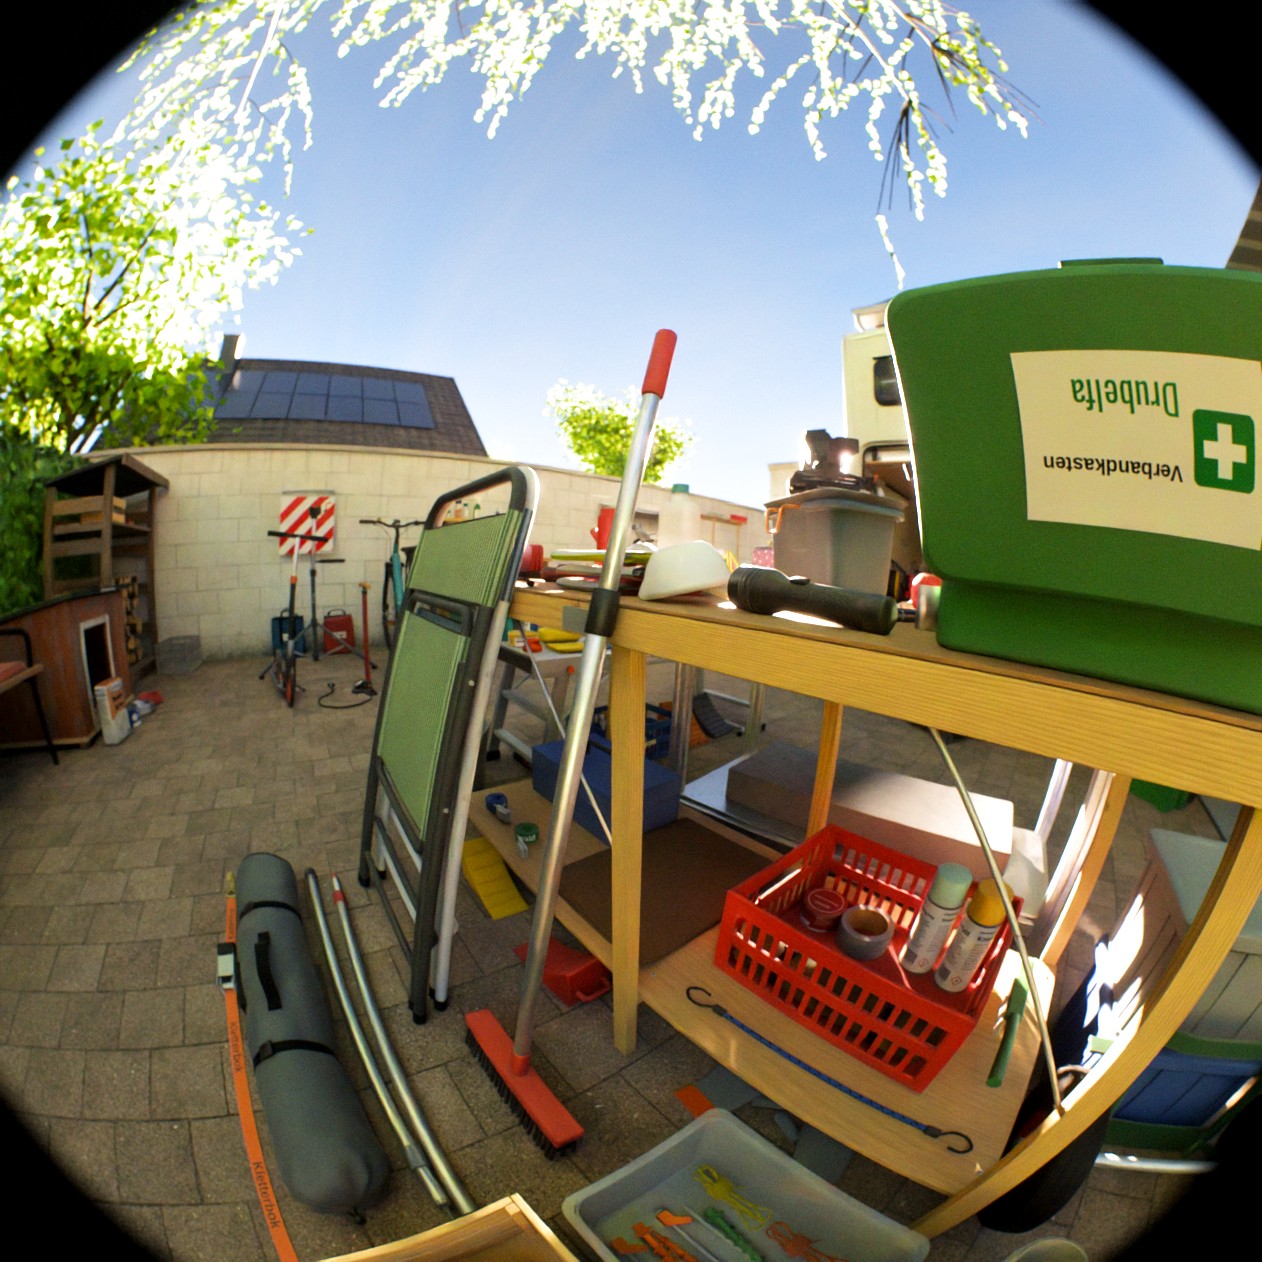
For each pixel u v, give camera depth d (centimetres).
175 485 240.3
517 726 221.6
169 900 63.1
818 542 52.0
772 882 84.5
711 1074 53.1
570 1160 37.3
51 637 91.7
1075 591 16.7
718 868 89.3
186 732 153.8
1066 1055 33.1
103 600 133.9
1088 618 18.2
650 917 73.9
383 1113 38.4
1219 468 7.9
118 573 216.0
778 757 135.1
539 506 476.6
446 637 70.1
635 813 52.3
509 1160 35.8
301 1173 18.9
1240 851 8.4
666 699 282.3
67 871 49.5
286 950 56.0
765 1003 54.4
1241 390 5.4
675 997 56.5
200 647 273.5
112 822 77.3
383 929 81.0
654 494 576.0
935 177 120.6
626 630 45.6
